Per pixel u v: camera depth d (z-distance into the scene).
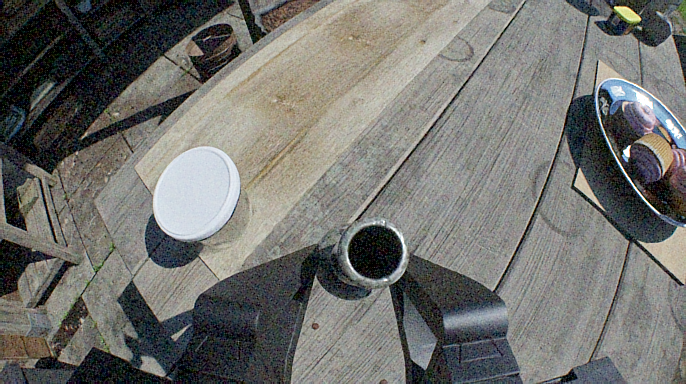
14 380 0.453
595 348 0.196
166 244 0.280
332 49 0.381
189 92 1.482
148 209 0.300
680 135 0.250
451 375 0.055
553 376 0.191
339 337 0.234
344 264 0.092
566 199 0.265
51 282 1.042
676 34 1.708
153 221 0.293
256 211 0.286
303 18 0.428
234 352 0.063
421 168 0.296
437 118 0.330
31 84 1.625
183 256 0.274
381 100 0.334
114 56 1.854
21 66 1.351
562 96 0.329
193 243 0.276
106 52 1.928
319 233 0.275
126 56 1.812
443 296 0.075
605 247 0.236
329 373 0.220
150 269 0.269
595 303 0.213
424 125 0.318
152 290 0.259
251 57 0.390
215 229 0.210
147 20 2.052
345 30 0.400
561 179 0.276
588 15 0.451
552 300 0.223
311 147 0.313
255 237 0.275
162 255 0.275
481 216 0.269
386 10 0.420
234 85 0.367
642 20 0.449
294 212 0.286
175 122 0.354
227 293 0.075
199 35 1.112
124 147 1.369
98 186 1.274
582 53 0.380
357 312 0.242
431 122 0.321
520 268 0.242
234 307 0.069
